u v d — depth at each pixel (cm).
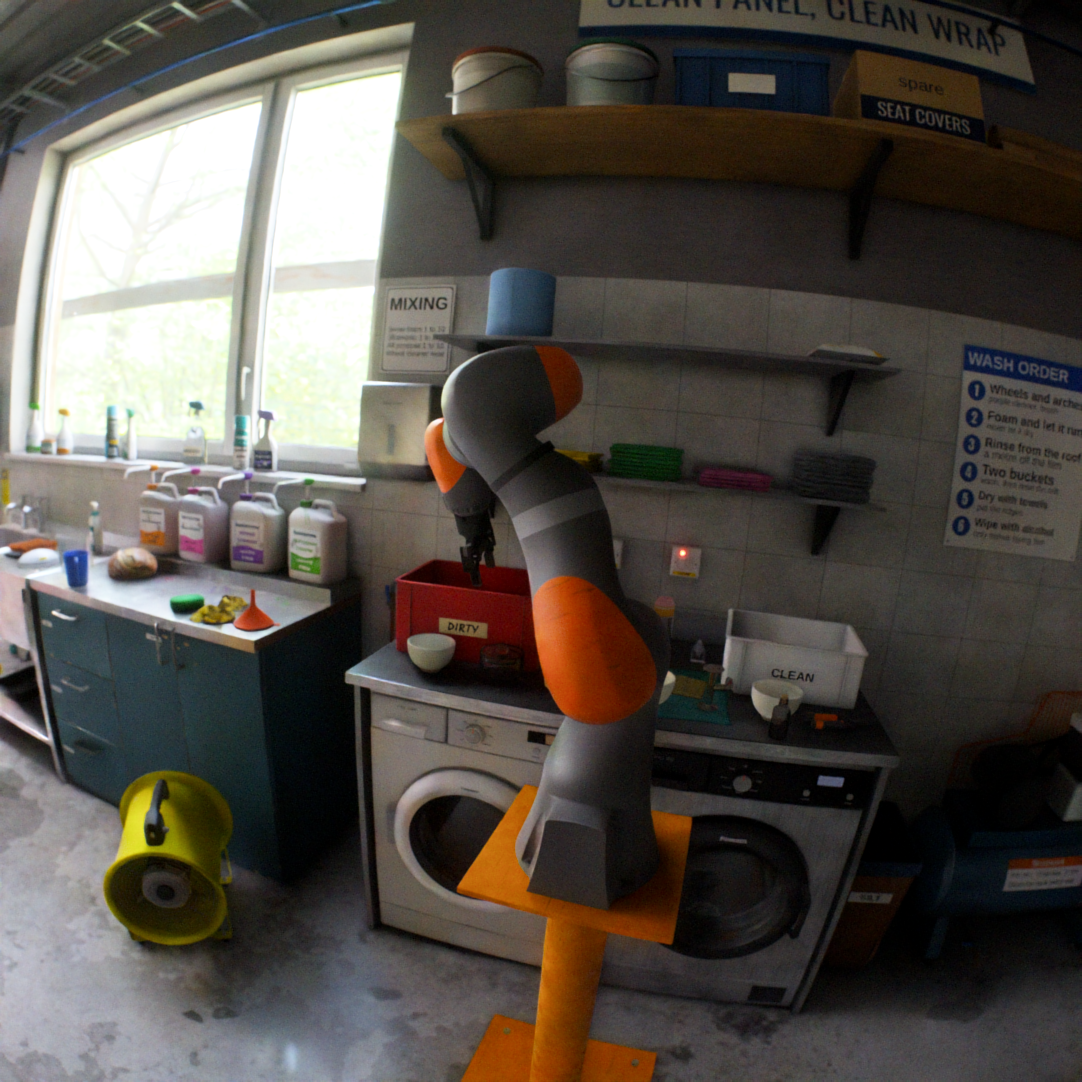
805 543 178.9
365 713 152.6
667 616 174.0
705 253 172.9
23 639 186.1
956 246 154.5
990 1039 109.9
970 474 163.6
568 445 191.0
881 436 169.1
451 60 179.6
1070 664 162.5
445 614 156.7
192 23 184.9
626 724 90.2
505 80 148.1
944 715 175.3
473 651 157.0
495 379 84.6
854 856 126.9
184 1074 95.1
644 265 177.6
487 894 83.5
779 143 137.5
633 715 90.5
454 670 152.4
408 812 149.1
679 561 184.0
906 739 179.3
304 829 185.5
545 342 162.7
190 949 138.0
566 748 90.1
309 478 201.6
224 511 215.4
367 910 161.7
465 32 176.8
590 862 80.8
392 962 151.1
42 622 185.5
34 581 180.2
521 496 85.6
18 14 150.8
